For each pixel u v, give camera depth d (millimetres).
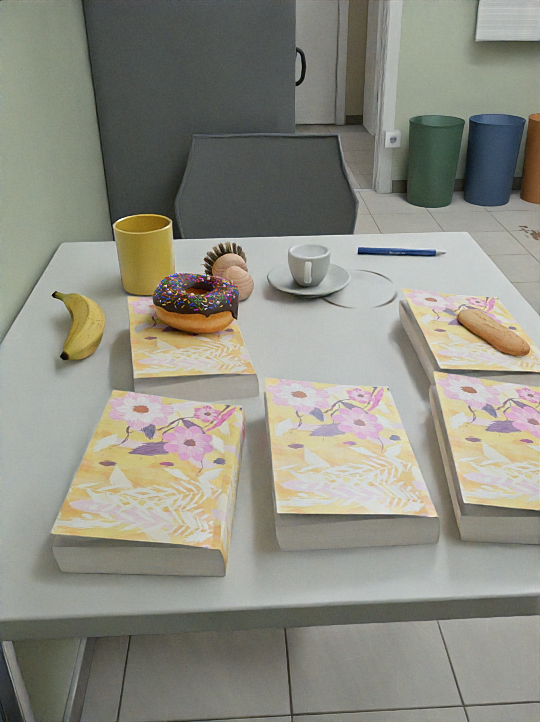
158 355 777
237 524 600
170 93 1587
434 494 630
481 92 3715
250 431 717
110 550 540
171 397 753
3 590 539
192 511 567
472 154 3644
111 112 1601
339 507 562
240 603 526
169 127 1623
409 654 1338
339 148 1584
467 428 647
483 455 614
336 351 861
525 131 3826
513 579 543
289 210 1664
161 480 596
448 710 1238
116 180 1677
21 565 562
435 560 561
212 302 812
